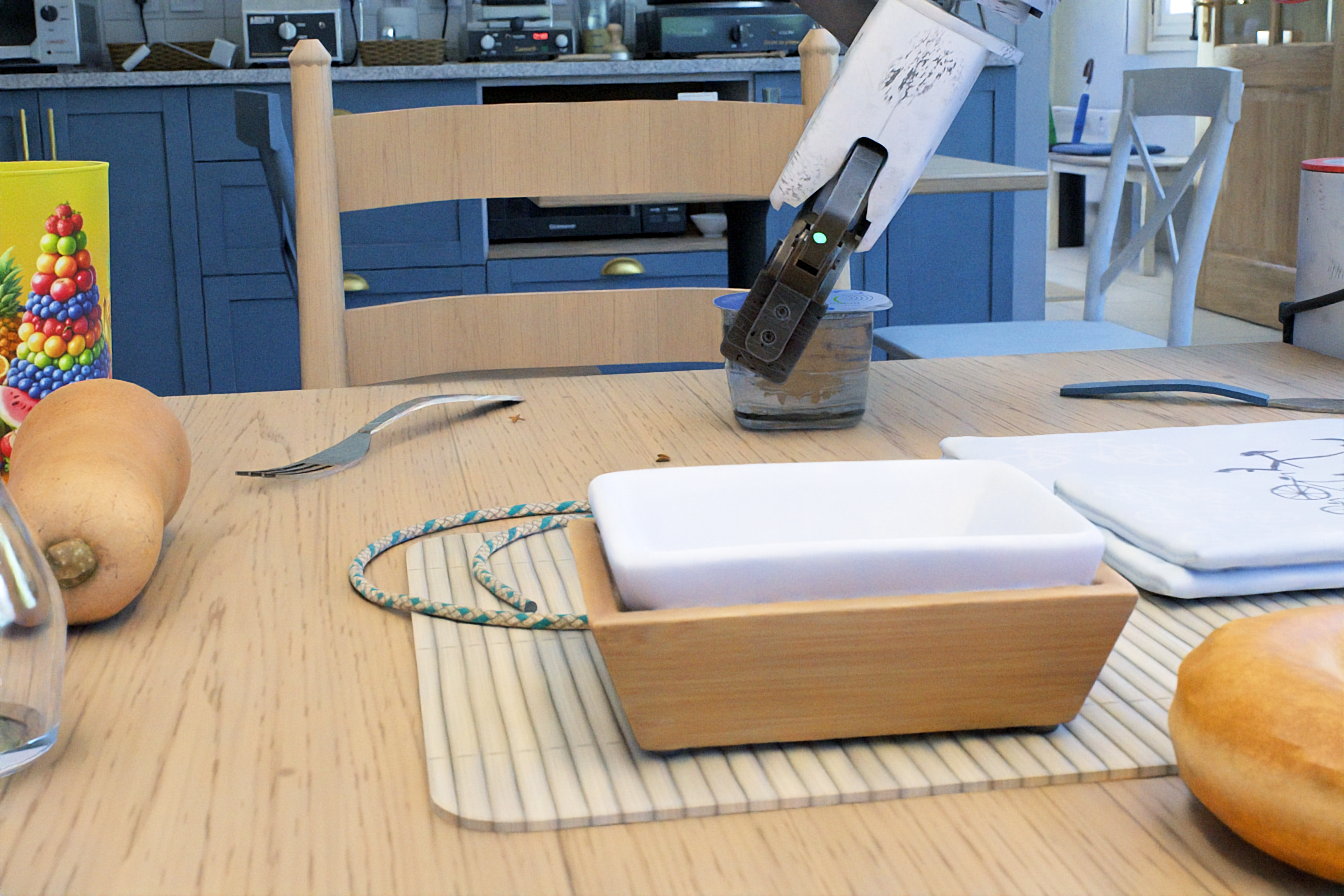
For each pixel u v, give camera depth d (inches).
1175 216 322.34
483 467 28.96
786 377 30.37
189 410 34.39
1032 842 14.76
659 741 16.29
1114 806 15.43
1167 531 21.11
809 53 48.44
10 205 24.92
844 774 15.98
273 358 167.98
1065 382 35.27
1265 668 14.36
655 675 15.94
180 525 25.69
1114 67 344.71
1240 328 235.84
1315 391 33.78
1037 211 202.77
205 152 163.07
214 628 20.91
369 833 15.22
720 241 173.41
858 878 14.18
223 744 17.30
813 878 14.20
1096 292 120.33
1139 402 33.10
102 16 182.59
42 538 20.25
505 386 36.20
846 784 15.76
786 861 14.51
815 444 30.13
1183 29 314.07
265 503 26.88
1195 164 109.05
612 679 15.92
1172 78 115.11
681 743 16.33
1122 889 13.90
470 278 169.24
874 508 19.05
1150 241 291.70
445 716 17.63
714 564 15.84
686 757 16.45
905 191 29.35
